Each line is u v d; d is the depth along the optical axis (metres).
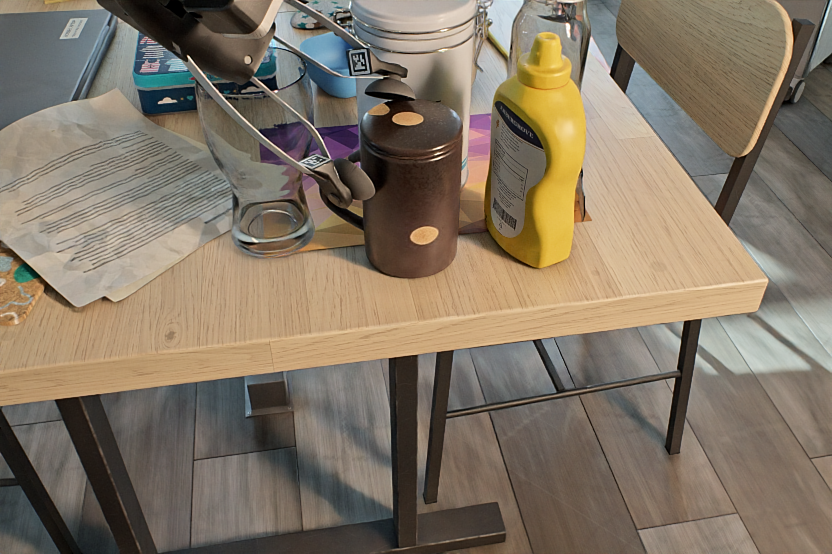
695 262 0.704
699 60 1.135
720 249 0.719
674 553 1.308
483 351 1.655
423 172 0.613
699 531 1.339
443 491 1.397
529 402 1.282
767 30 0.997
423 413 1.529
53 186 0.772
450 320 0.650
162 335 0.630
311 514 1.359
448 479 1.416
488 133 0.867
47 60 0.945
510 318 0.661
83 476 1.413
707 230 0.740
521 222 0.677
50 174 0.785
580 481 1.414
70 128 0.831
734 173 1.091
